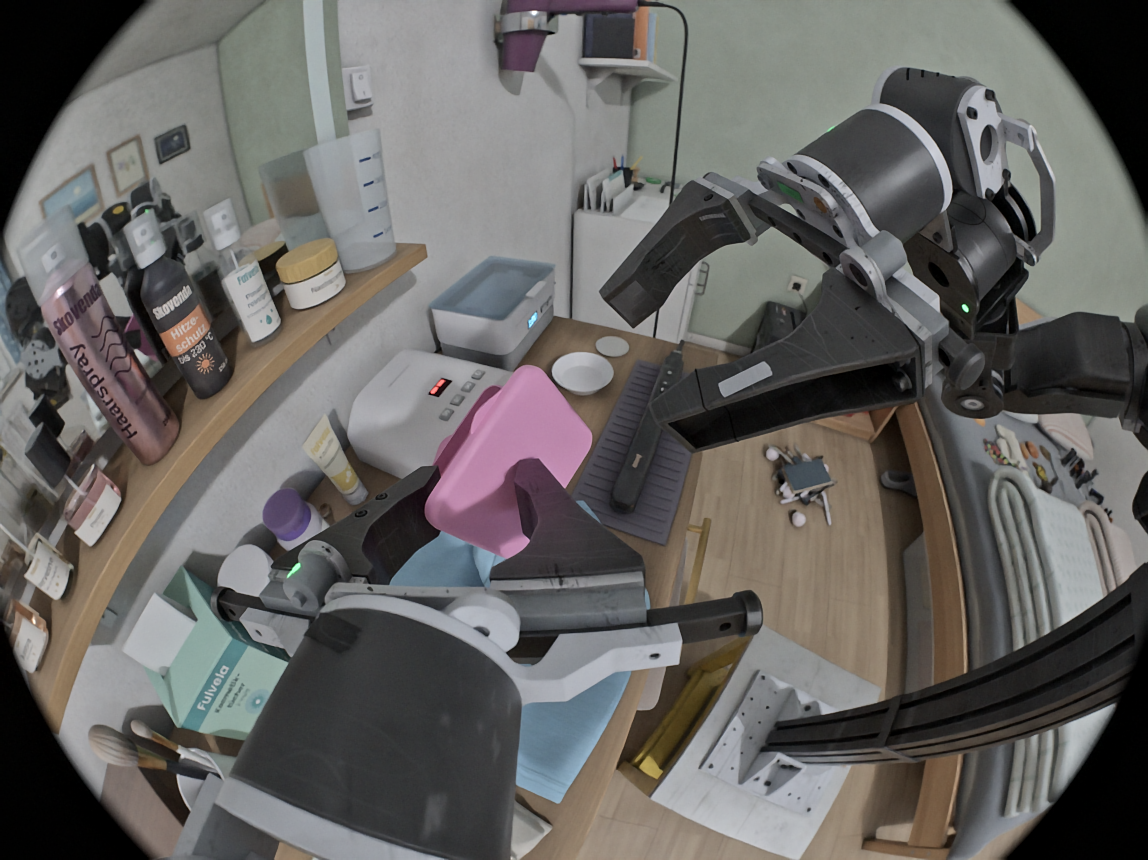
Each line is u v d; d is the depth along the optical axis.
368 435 0.437
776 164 0.122
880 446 1.520
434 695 0.055
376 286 0.340
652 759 0.673
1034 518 0.514
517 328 0.550
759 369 0.105
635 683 0.315
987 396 0.183
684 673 0.941
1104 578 0.358
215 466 0.298
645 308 0.190
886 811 0.513
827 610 1.035
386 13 0.255
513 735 0.064
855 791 0.600
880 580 1.083
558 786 0.243
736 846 0.561
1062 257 0.684
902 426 1.312
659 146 1.346
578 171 1.010
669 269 0.184
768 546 1.210
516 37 0.427
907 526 1.224
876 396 0.097
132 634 0.140
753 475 1.413
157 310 0.153
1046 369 0.140
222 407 0.212
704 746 0.465
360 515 0.132
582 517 0.125
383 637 0.061
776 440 1.535
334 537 0.118
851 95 0.868
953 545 0.806
